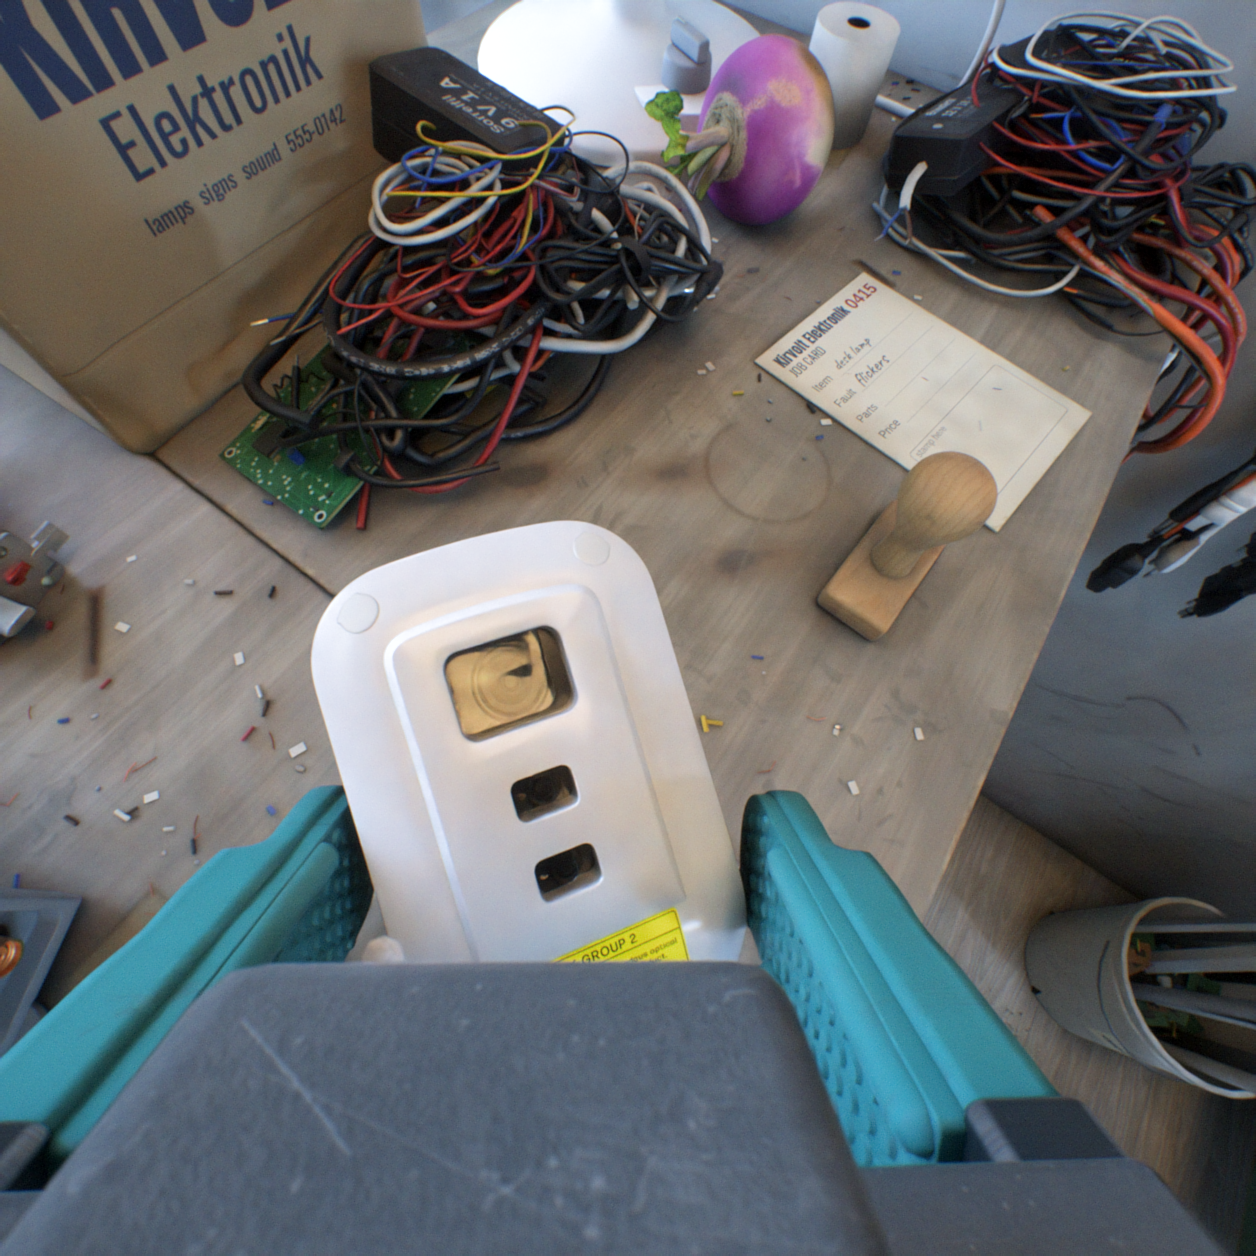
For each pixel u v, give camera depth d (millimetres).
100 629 244
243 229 265
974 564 281
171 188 235
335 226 302
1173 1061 803
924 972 75
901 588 254
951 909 1098
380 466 256
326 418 254
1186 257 352
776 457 301
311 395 285
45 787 218
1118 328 357
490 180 240
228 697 235
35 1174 52
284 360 310
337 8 253
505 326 248
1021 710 936
